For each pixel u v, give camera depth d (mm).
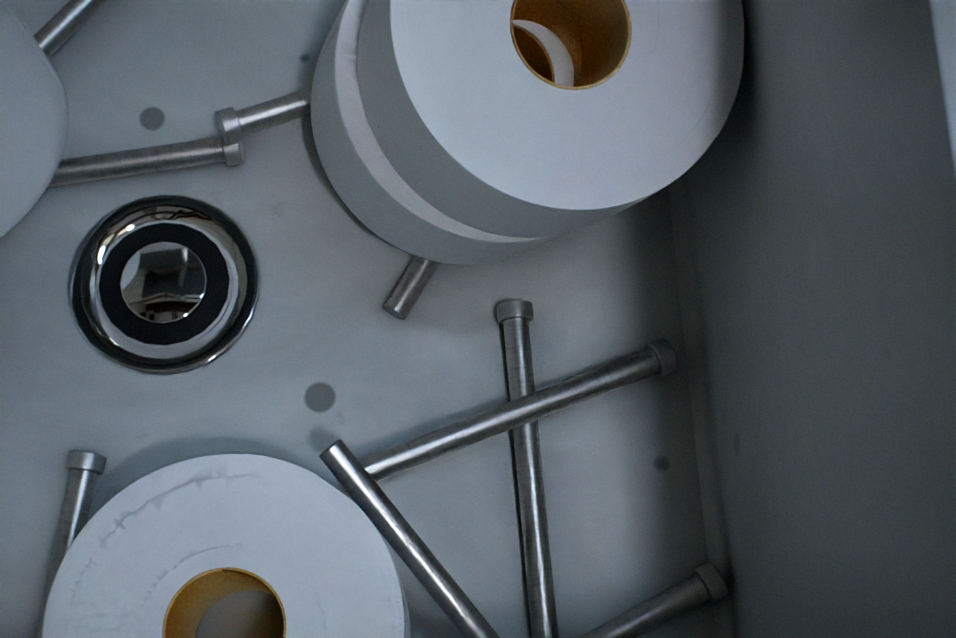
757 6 622
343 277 749
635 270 751
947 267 442
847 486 537
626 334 743
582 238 755
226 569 640
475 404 733
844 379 534
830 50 535
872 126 497
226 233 753
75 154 764
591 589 711
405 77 594
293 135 768
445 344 741
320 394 734
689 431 731
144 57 778
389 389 735
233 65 777
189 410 731
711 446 724
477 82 601
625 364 721
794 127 579
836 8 527
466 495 722
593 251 753
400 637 633
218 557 641
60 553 700
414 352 739
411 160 634
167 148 751
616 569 713
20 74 683
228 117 733
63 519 704
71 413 730
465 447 728
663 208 759
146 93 773
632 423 731
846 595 544
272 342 740
